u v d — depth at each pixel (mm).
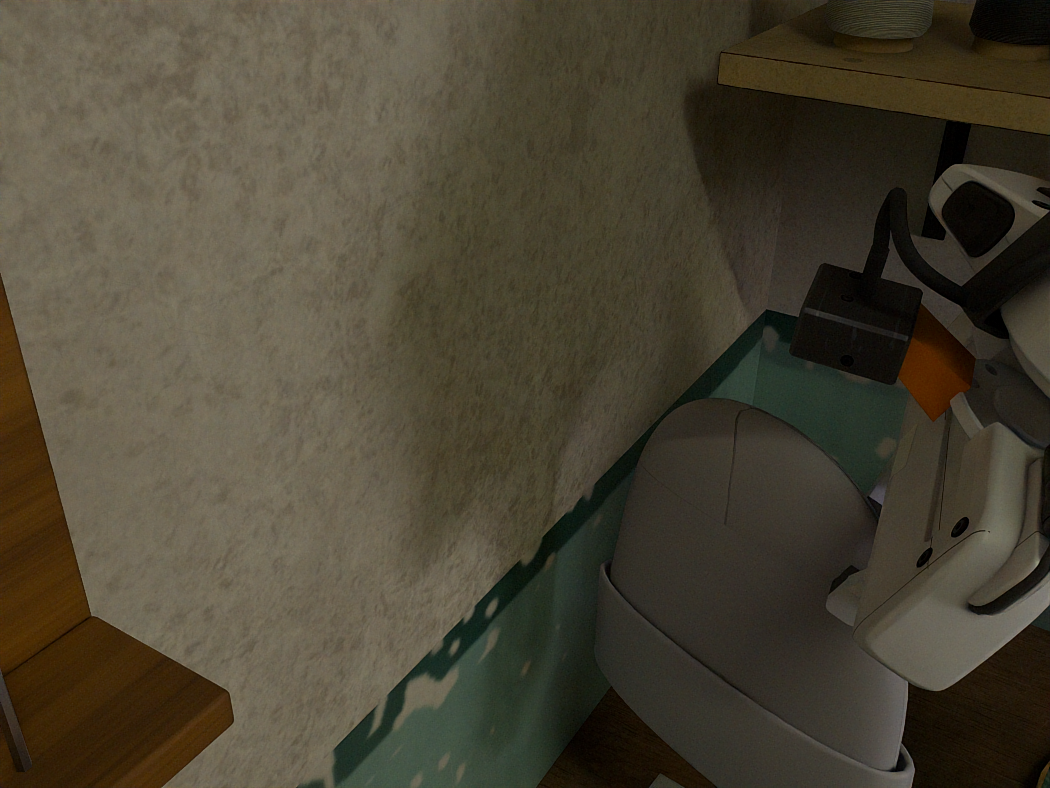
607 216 607
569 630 747
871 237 871
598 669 828
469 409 531
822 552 470
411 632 545
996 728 836
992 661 901
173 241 334
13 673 309
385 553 501
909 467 433
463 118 454
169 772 291
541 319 572
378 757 552
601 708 848
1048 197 387
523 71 485
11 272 288
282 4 346
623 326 675
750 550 502
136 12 299
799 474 477
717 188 753
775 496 487
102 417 330
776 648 499
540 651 710
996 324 390
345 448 448
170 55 313
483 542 588
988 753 814
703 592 535
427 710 587
